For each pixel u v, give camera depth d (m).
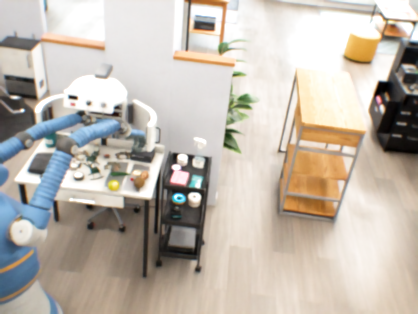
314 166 4.050
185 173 3.181
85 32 7.184
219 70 3.463
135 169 3.243
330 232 4.087
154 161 3.341
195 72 3.487
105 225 3.887
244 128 5.366
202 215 3.332
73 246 3.671
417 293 3.639
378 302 3.527
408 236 4.151
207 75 3.493
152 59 3.456
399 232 4.181
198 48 7.142
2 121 4.974
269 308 3.376
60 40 3.424
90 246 3.686
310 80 4.273
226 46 3.758
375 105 5.328
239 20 8.350
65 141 2.363
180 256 3.445
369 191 4.624
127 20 3.306
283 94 6.164
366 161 5.054
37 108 3.097
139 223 3.942
